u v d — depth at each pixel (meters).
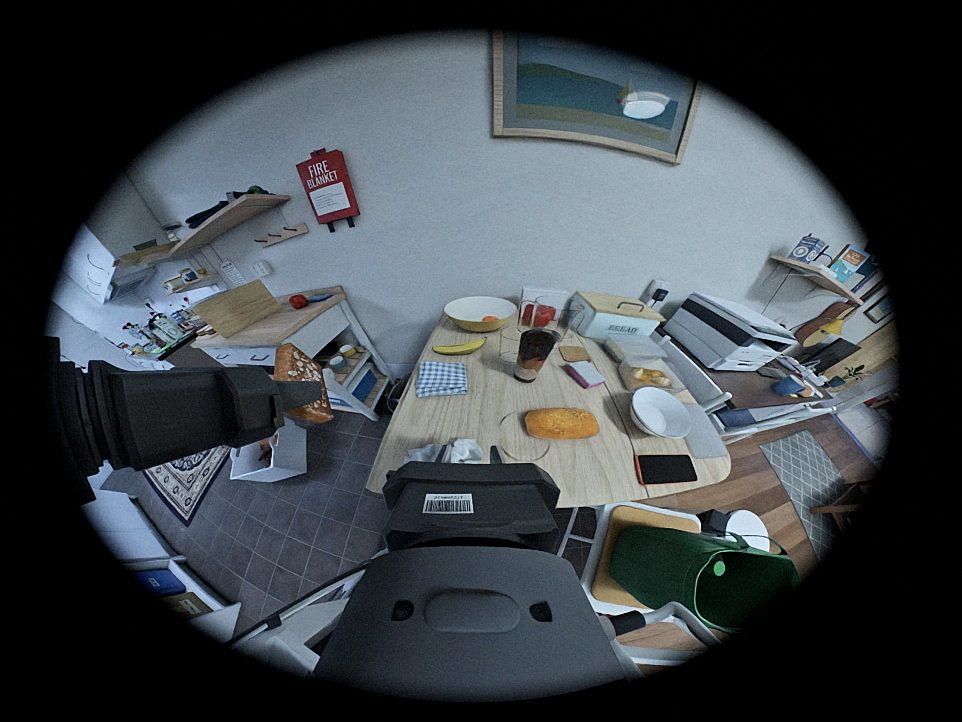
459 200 0.411
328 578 0.389
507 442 0.320
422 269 0.633
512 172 0.326
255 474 0.587
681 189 0.249
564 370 0.460
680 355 0.453
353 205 0.396
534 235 0.491
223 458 0.767
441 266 0.619
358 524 0.623
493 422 0.354
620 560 0.229
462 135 0.240
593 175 0.294
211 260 0.489
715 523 0.269
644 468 0.243
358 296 0.748
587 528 0.586
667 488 0.212
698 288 0.509
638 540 0.244
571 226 0.444
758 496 0.430
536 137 0.227
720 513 0.286
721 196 0.213
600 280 0.593
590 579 0.234
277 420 0.073
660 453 0.266
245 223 0.387
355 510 0.677
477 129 0.224
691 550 0.134
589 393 0.398
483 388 0.424
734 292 0.462
